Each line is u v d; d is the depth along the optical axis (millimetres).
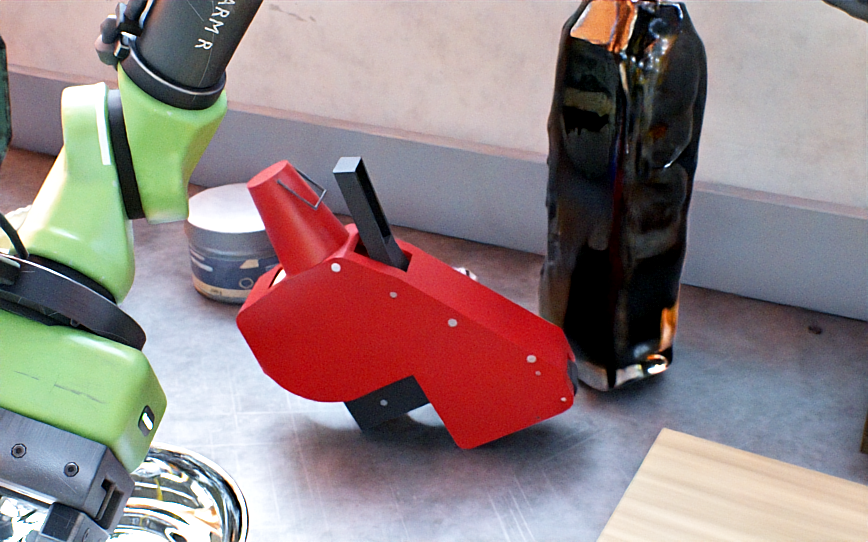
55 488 350
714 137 864
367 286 634
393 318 641
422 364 652
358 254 636
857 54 796
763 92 834
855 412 712
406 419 702
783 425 699
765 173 859
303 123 949
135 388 367
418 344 647
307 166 966
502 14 896
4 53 808
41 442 355
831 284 813
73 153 395
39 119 1077
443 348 646
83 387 362
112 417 360
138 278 866
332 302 641
